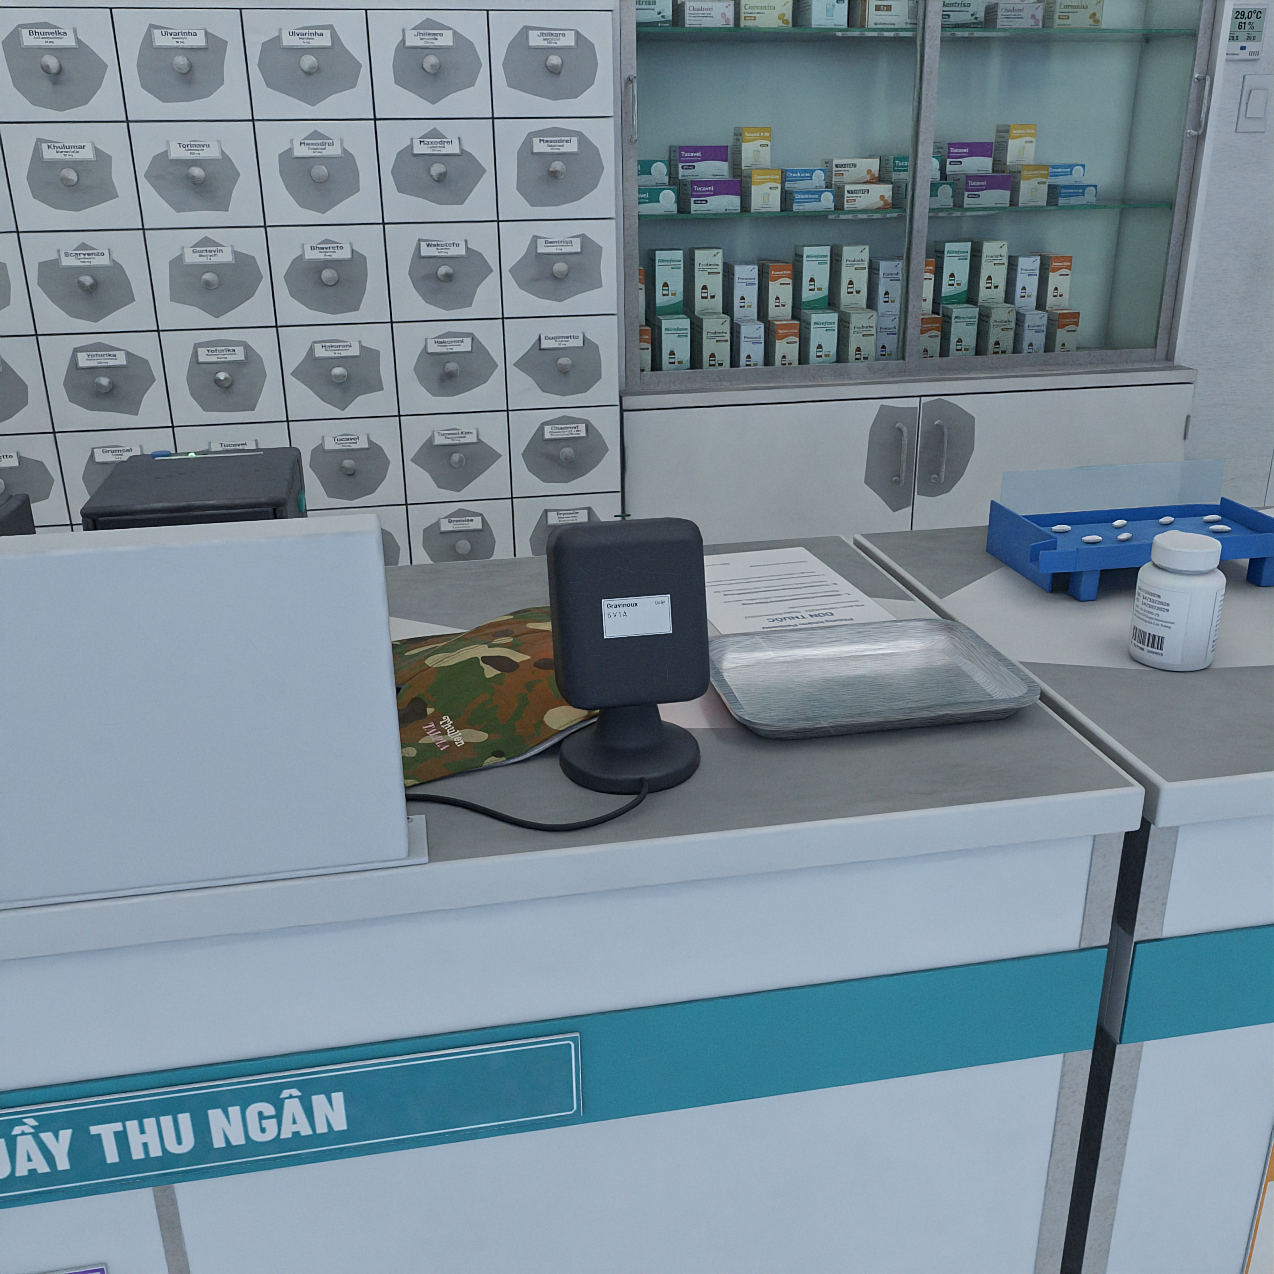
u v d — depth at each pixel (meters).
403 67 2.082
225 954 0.704
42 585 0.606
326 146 2.102
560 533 0.735
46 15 1.962
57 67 1.968
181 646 0.629
